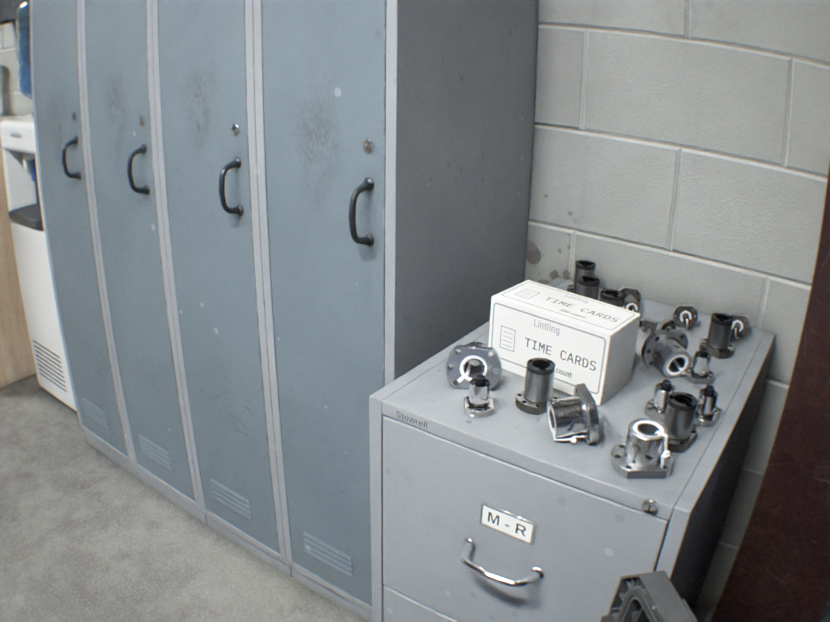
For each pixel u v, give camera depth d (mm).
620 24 1231
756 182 1170
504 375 1078
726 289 1267
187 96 1308
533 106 1384
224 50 1212
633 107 1272
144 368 1708
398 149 1063
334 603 1549
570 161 1386
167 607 1501
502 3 1203
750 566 967
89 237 1694
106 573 1584
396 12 981
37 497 1835
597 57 1282
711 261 1275
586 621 902
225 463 1611
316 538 1487
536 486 886
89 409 2002
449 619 1069
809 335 790
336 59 1071
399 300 1161
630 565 833
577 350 993
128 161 1418
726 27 1110
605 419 957
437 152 1149
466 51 1147
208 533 1760
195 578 1601
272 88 1170
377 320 1185
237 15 1167
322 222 1193
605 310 1028
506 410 982
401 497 1043
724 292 1271
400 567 1097
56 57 1576
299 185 1199
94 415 1986
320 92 1110
